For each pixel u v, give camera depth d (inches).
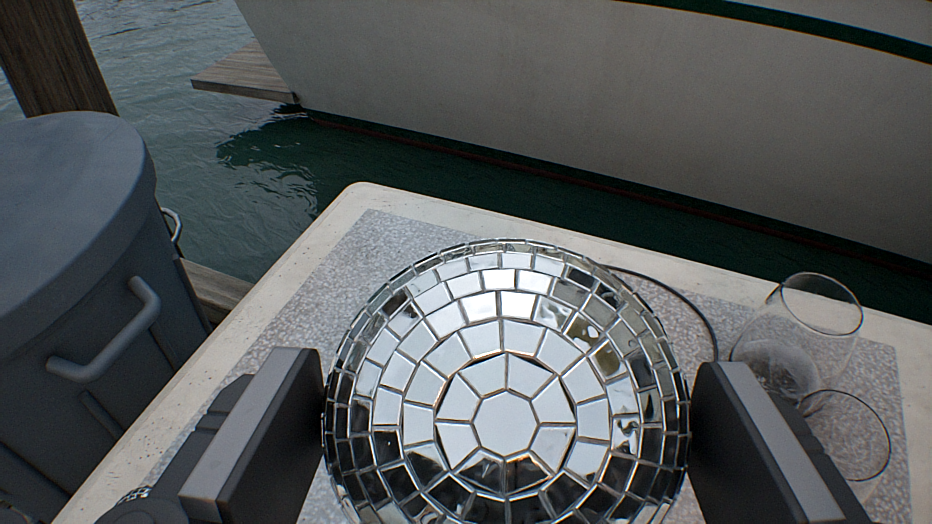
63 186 20.01
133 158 22.56
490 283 3.09
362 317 3.48
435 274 3.35
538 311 2.93
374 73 85.62
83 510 15.06
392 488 2.81
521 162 94.03
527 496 2.60
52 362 18.41
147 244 23.30
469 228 24.14
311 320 20.55
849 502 2.41
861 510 2.35
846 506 2.39
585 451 2.65
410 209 25.29
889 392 16.80
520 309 2.94
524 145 87.95
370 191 26.45
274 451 2.92
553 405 2.68
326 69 90.04
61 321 18.55
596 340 2.89
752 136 63.35
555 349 2.81
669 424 2.95
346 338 3.51
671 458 2.94
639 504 2.79
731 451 2.95
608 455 2.69
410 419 2.79
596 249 22.85
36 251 17.69
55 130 23.68
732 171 71.19
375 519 2.94
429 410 2.76
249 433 2.78
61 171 20.80
